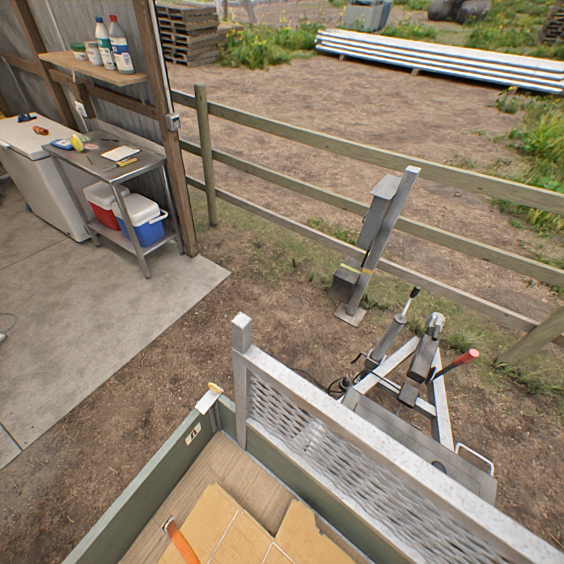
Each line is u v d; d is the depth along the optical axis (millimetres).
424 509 576
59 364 1945
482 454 1682
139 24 1571
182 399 1814
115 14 1724
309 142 1995
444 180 1668
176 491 1062
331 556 883
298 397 585
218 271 2590
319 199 2201
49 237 2815
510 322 1920
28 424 1698
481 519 463
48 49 2272
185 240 2570
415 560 717
